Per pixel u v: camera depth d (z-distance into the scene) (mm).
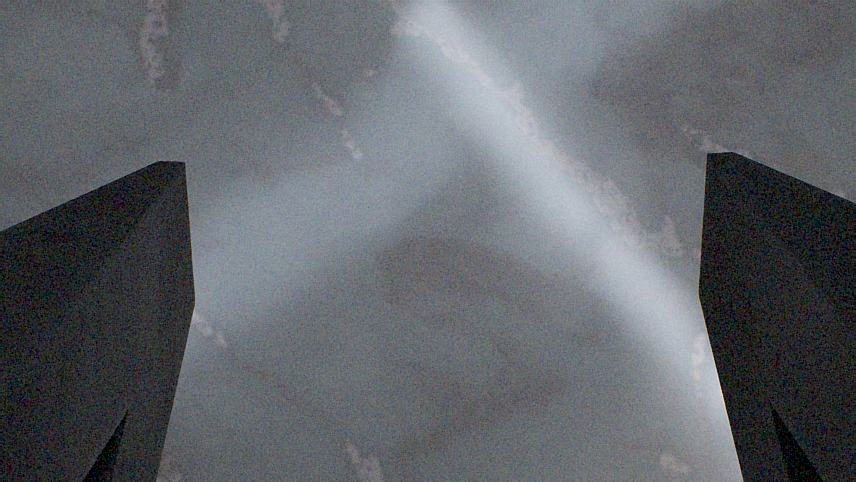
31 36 490
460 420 465
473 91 486
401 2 492
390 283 474
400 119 484
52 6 492
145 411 136
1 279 120
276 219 478
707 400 466
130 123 484
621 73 487
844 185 479
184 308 146
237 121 484
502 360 469
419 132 483
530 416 465
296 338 470
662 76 487
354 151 482
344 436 464
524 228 477
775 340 128
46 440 113
